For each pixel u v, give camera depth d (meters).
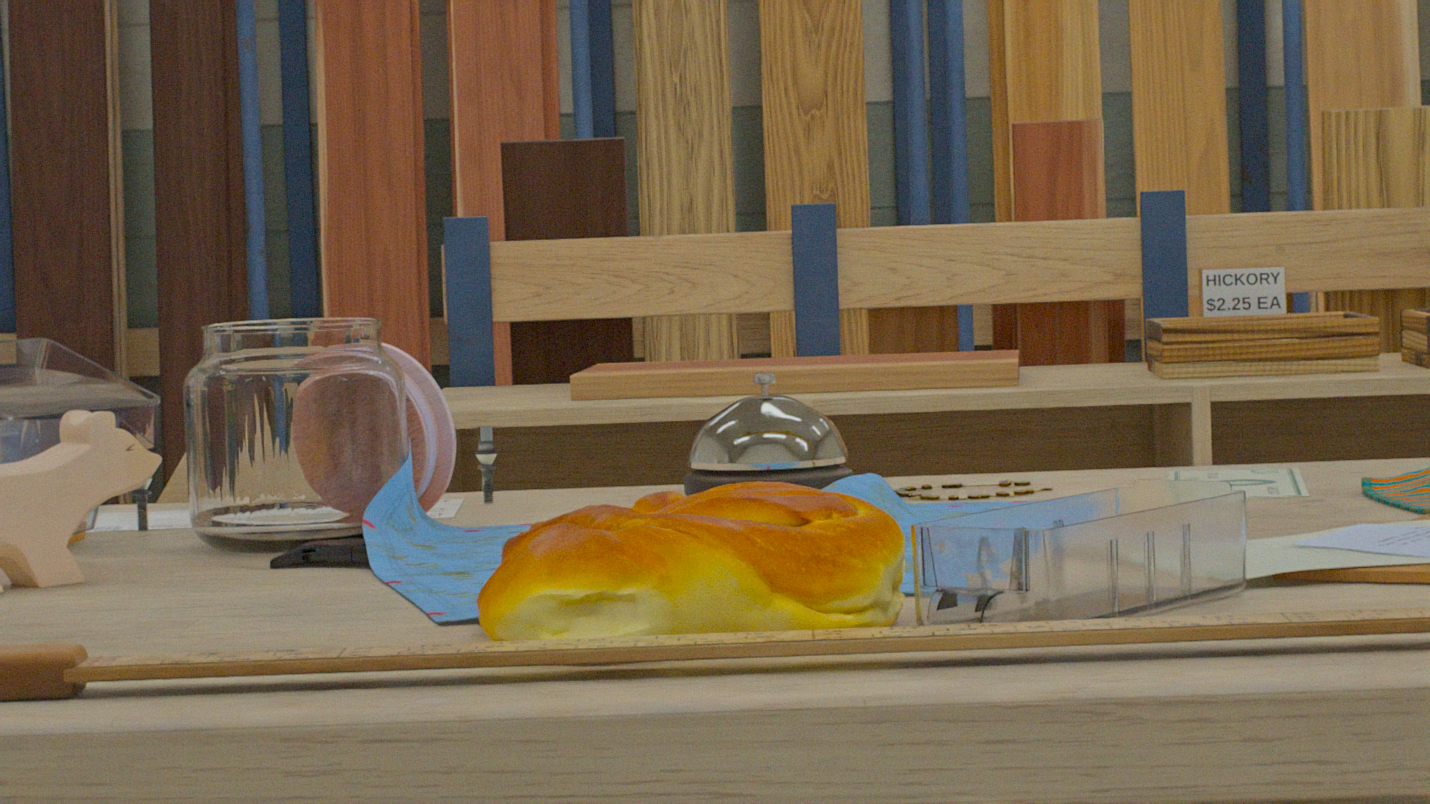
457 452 3.833
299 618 1.306
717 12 6.389
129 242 6.693
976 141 6.641
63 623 1.319
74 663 1.113
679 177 6.378
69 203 6.429
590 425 3.872
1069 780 1.057
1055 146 3.912
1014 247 3.892
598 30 6.631
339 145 6.427
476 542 1.551
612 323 3.957
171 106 6.439
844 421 3.865
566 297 3.907
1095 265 3.891
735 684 1.092
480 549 1.520
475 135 6.421
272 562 1.484
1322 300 6.357
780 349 6.403
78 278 6.423
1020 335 3.950
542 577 1.155
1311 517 1.534
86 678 1.111
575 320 3.957
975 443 3.863
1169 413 3.672
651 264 3.903
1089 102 6.426
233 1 6.471
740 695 1.068
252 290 6.116
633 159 6.659
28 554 1.441
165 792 1.064
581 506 1.721
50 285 6.424
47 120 6.437
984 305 6.609
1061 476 1.787
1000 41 6.435
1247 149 6.616
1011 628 1.118
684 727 1.059
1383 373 3.503
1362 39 6.374
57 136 6.435
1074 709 1.056
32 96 6.439
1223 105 6.421
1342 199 3.916
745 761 1.059
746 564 1.161
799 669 1.120
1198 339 3.537
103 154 6.431
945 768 1.058
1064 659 1.119
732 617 1.159
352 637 1.244
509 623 1.158
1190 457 3.480
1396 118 3.899
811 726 1.058
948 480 1.789
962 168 6.070
